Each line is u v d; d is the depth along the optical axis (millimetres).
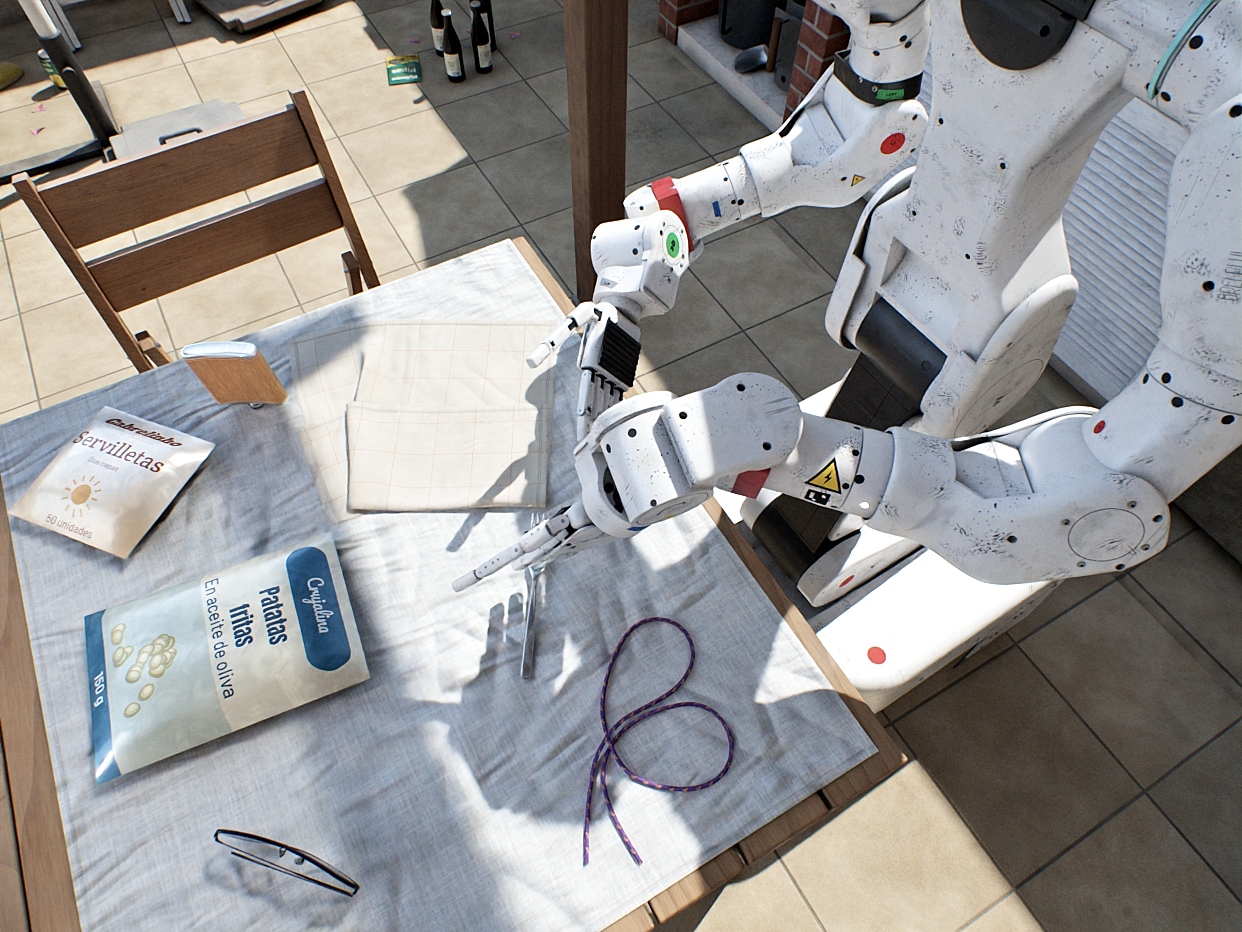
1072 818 1488
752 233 2356
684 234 993
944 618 1298
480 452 1029
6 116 2644
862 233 932
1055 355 2057
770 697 861
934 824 1481
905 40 855
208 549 954
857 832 1473
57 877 764
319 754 826
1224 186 508
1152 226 1648
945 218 785
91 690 840
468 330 1145
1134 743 1563
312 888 759
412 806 799
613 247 976
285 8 2919
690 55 2851
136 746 796
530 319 1159
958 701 1606
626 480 674
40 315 2161
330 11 3013
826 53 2258
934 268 836
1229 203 508
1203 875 1438
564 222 2378
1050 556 643
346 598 898
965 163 727
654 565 946
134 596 920
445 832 786
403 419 1055
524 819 793
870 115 924
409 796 804
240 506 986
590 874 767
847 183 989
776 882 1428
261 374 997
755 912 1402
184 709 807
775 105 2586
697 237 1042
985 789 1515
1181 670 1644
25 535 962
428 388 1087
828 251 2317
